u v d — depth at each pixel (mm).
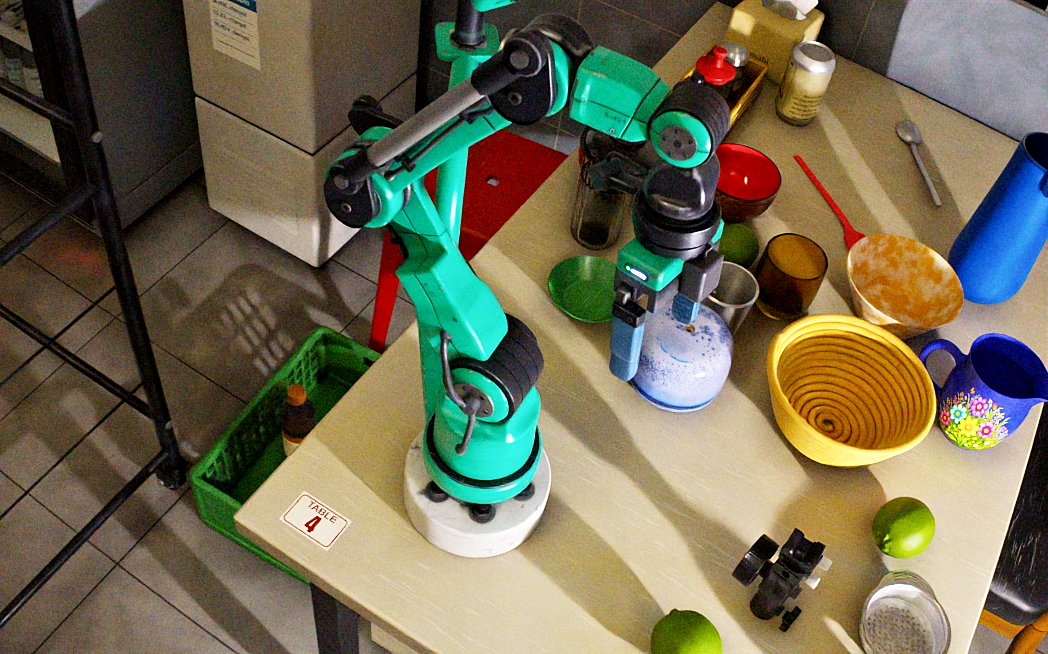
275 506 1002
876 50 1600
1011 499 1103
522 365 857
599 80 607
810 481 1092
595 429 1105
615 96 609
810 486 1088
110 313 2058
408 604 952
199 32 1868
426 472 993
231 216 2218
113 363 1980
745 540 1037
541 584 981
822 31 1632
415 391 1111
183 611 1673
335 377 1996
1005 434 1085
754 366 1187
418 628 938
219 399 1956
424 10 2072
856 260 1256
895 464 1118
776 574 929
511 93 611
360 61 1906
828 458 1051
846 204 1393
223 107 1980
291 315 2109
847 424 1135
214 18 1818
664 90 617
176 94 2110
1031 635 1399
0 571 1669
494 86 596
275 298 2133
